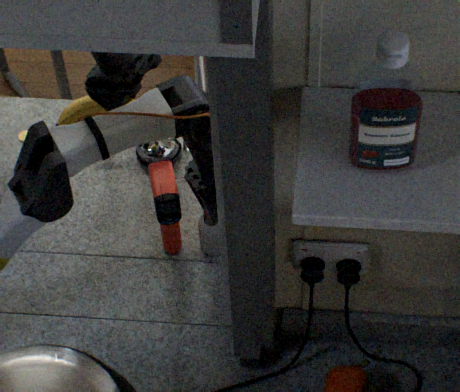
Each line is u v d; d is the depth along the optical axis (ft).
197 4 3.238
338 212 4.239
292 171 5.098
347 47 4.441
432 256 5.531
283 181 5.163
